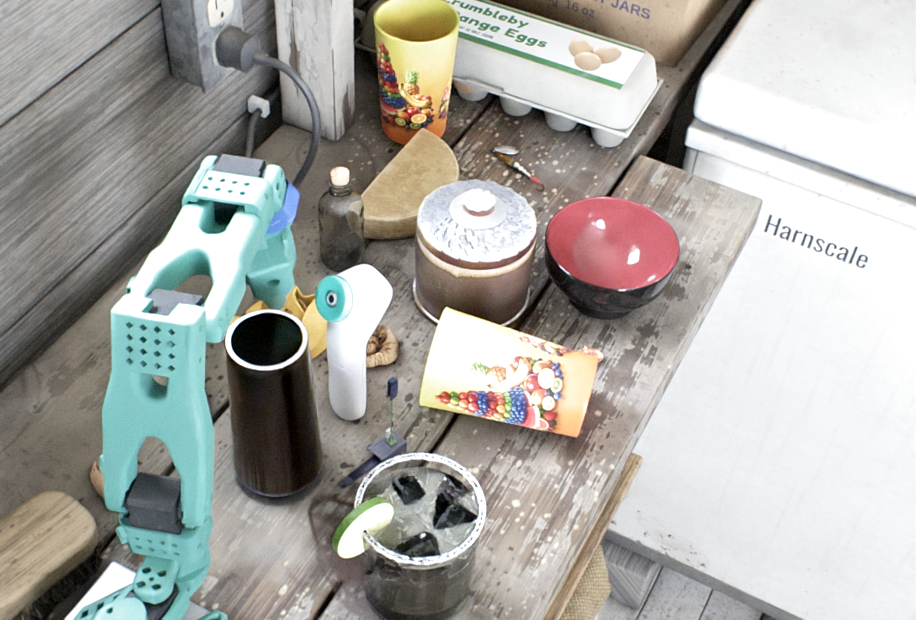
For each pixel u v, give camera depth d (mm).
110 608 738
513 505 909
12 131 901
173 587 762
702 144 1249
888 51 1235
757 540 1633
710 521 1656
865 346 1321
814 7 1285
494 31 1208
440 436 956
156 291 712
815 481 1501
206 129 1142
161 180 1107
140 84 1021
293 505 899
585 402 909
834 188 1206
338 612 841
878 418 1381
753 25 1256
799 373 1395
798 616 1699
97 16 938
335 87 1139
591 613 1598
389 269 1072
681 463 1605
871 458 1428
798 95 1177
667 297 1065
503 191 1007
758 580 1690
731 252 1109
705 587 1873
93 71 959
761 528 1612
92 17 933
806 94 1178
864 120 1154
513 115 1229
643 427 994
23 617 812
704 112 1217
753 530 1623
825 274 1284
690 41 1312
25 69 888
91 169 1006
